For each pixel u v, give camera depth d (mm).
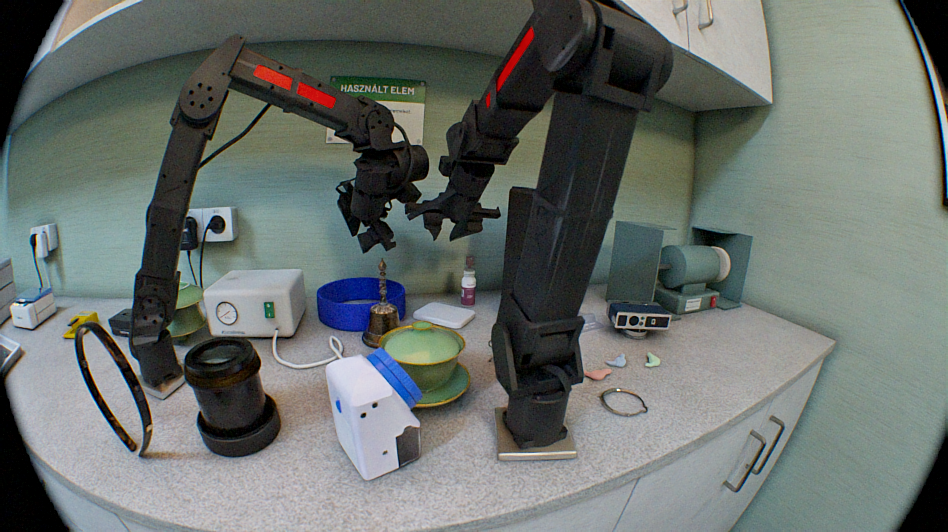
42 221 368
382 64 644
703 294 735
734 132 817
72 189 416
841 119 475
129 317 398
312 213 675
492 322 647
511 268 652
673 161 953
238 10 385
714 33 535
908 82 226
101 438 178
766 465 577
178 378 323
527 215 622
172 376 322
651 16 480
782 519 545
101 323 400
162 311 293
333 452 287
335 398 269
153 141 503
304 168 647
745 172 800
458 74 700
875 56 306
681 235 1034
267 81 342
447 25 556
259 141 600
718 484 449
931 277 259
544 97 324
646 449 309
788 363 459
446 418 362
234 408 250
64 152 375
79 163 413
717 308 766
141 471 175
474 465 293
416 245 766
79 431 161
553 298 277
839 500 387
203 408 239
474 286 714
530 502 249
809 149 588
